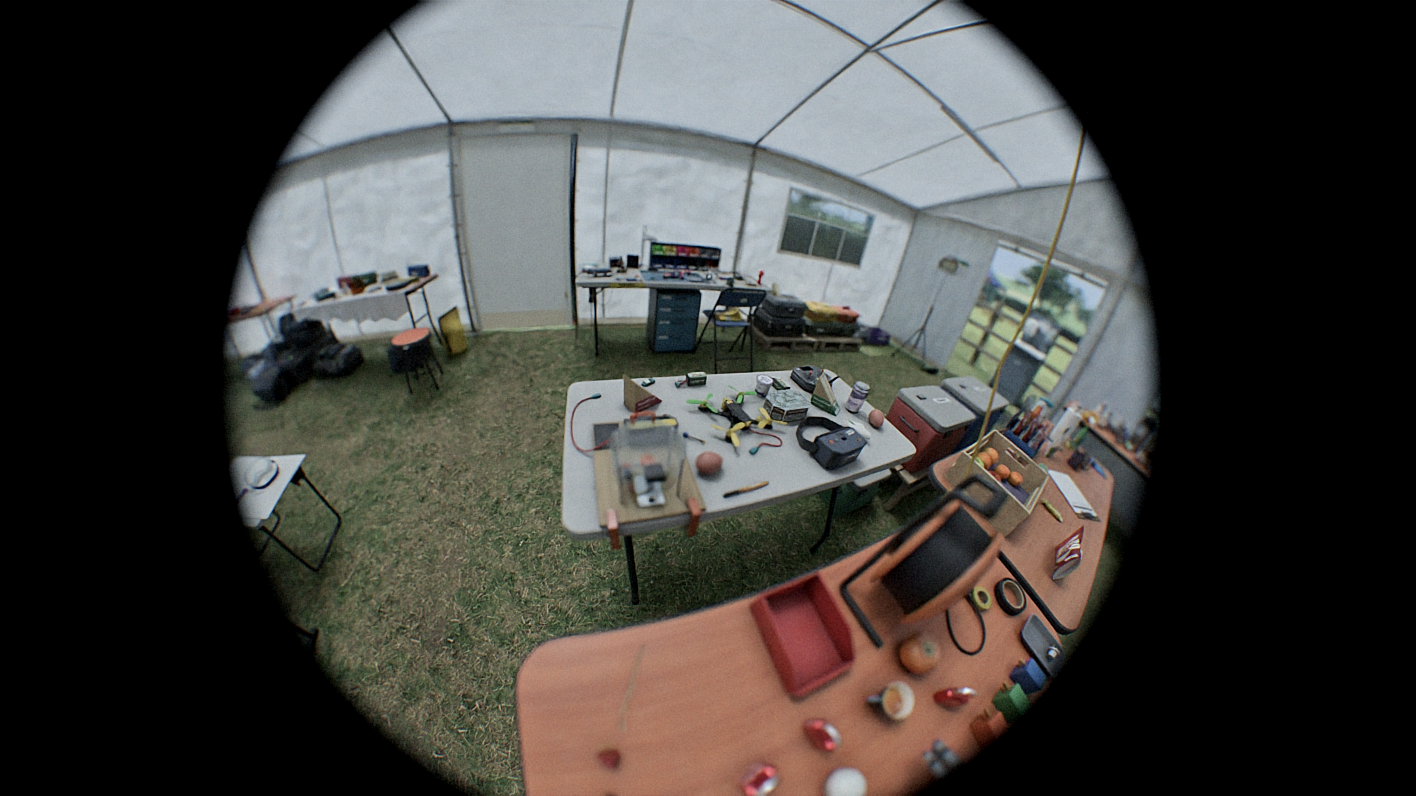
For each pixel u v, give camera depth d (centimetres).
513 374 229.1
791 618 46.8
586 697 32.2
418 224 204.9
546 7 88.5
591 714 30.0
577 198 246.4
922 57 105.2
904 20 80.4
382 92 104.7
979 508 32.3
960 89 118.2
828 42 117.3
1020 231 220.1
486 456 154.8
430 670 60.9
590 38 119.4
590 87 169.4
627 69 153.4
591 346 286.3
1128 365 124.8
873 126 197.1
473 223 225.8
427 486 127.8
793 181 291.2
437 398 188.3
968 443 157.4
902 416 146.4
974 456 58.7
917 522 42.5
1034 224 201.4
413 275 207.4
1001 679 28.9
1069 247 169.4
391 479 123.7
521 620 89.0
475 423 175.2
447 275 241.9
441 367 222.3
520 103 173.7
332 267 183.1
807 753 26.1
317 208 146.8
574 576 109.7
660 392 106.7
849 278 388.8
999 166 188.0
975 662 33.8
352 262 191.8
